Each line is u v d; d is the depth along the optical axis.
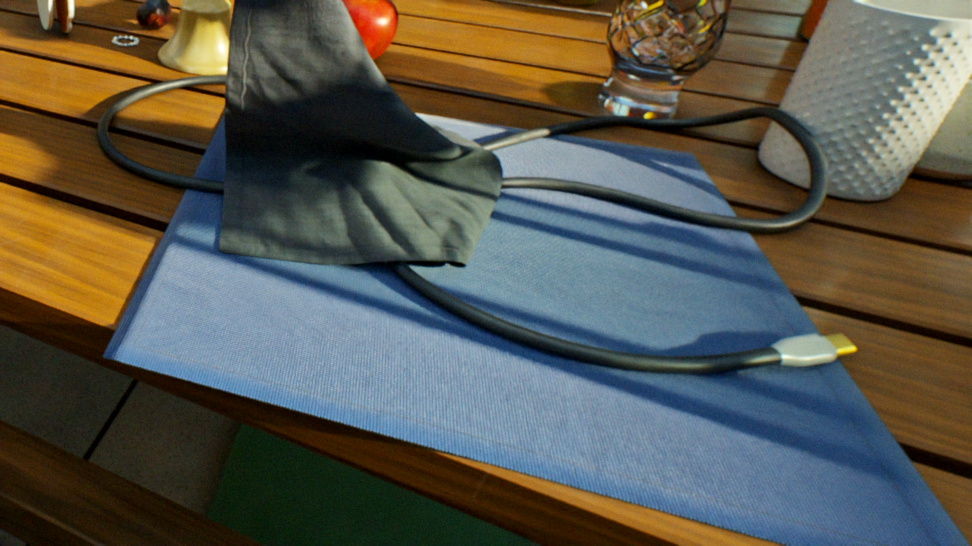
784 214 0.445
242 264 0.394
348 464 0.398
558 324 0.352
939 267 0.393
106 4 0.801
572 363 0.330
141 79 0.631
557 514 0.277
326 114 0.415
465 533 0.996
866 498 0.270
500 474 0.282
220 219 0.431
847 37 0.427
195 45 0.629
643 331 0.348
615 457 0.286
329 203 0.424
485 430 0.297
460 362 0.330
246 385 0.319
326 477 1.073
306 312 0.360
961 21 0.392
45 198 0.454
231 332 0.348
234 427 1.183
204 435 1.169
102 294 0.374
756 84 0.607
